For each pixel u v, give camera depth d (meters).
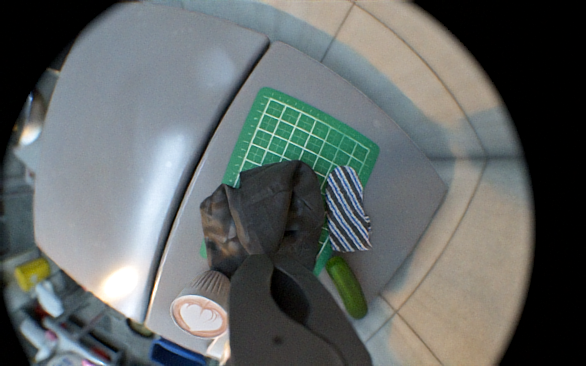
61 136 0.202
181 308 0.204
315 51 0.256
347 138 0.227
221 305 0.203
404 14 0.094
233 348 0.059
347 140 0.227
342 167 0.237
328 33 0.196
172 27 0.162
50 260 1.349
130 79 0.187
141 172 0.238
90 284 0.308
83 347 0.615
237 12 0.214
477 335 0.121
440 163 0.302
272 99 0.210
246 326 0.069
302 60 0.191
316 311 0.080
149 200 0.252
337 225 0.263
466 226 0.205
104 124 0.207
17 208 1.110
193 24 0.163
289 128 0.223
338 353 0.059
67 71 0.157
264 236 0.171
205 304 0.202
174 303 0.202
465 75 0.107
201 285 0.219
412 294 0.262
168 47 0.175
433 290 0.225
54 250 0.279
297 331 0.069
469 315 0.146
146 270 0.292
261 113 0.216
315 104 0.214
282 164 0.206
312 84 0.204
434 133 0.256
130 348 1.778
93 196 0.245
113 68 0.175
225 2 0.190
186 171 0.242
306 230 0.196
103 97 0.191
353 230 0.254
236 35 0.176
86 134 0.208
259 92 0.206
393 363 0.218
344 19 0.153
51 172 0.222
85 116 0.197
